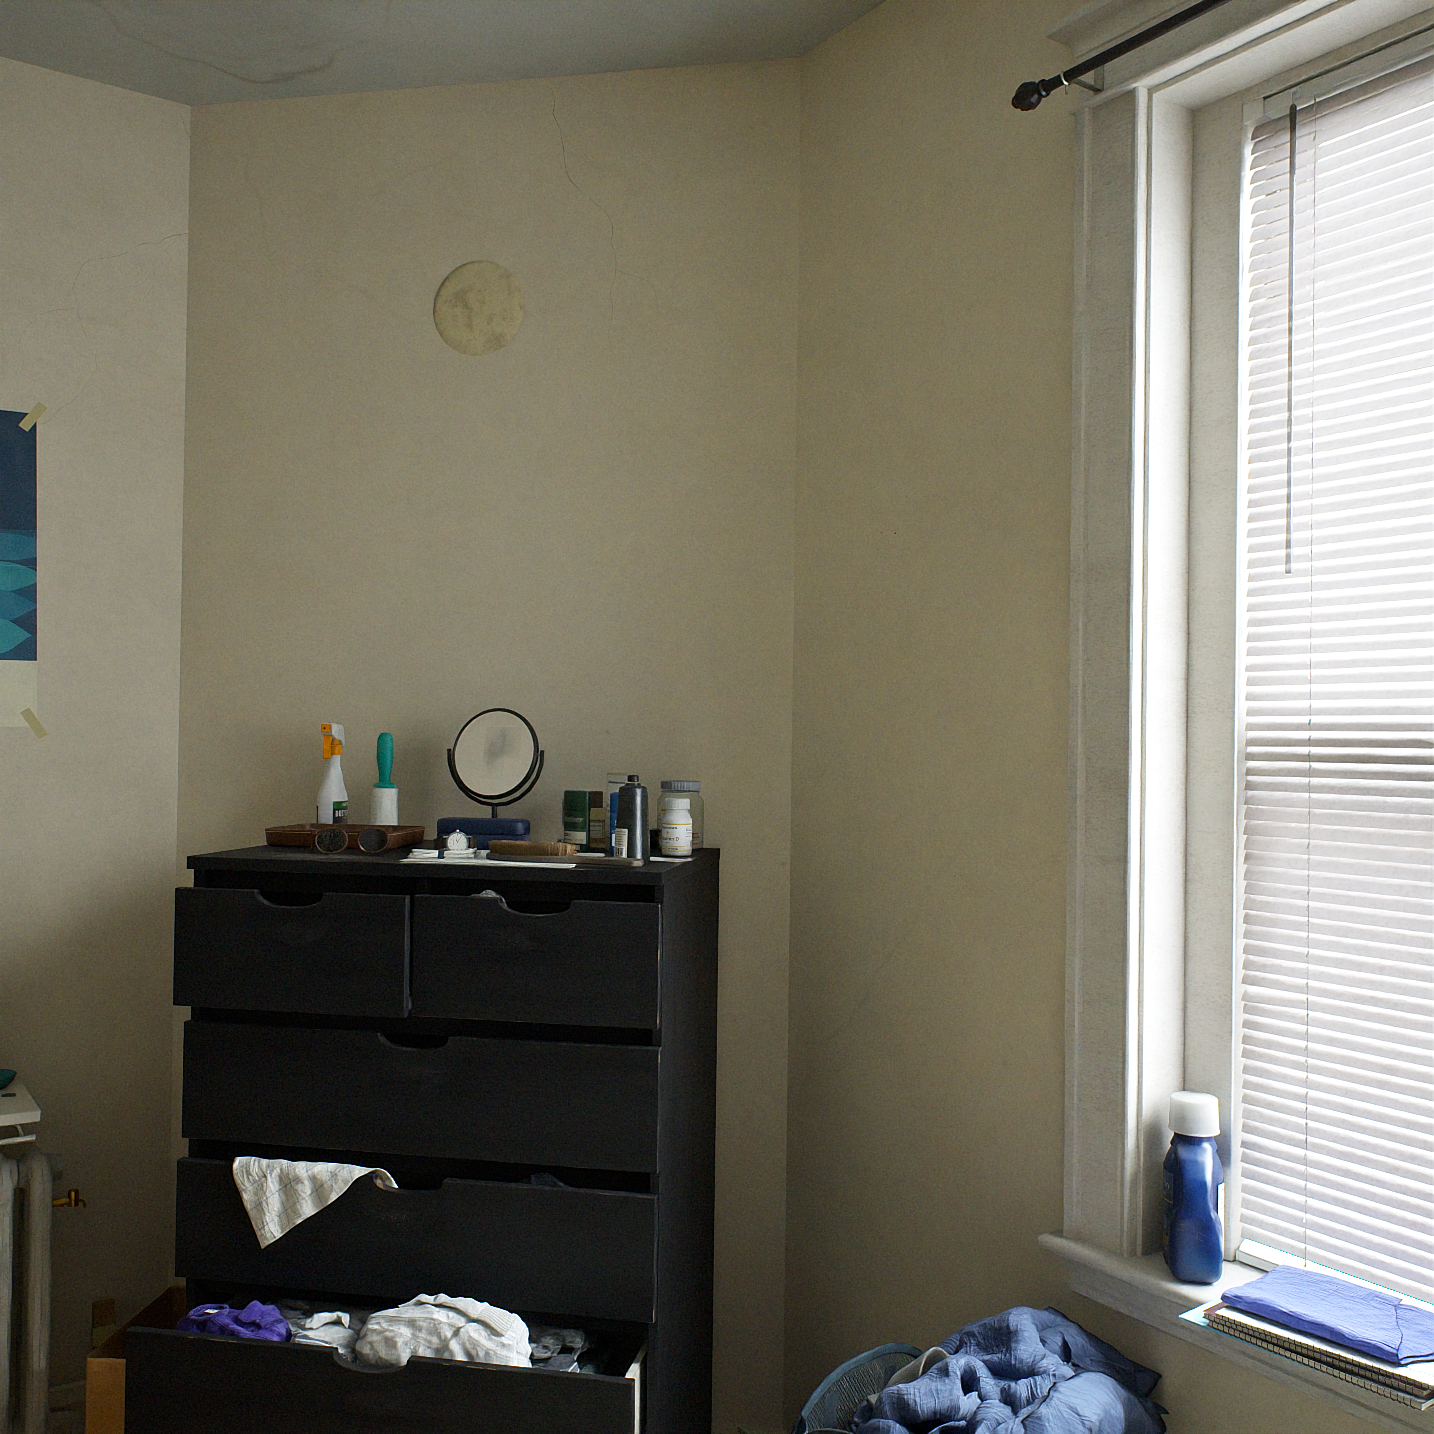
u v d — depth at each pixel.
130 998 2.770
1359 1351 1.552
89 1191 2.726
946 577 2.246
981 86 2.201
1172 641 1.941
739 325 2.614
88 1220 2.725
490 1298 2.123
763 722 2.594
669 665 2.630
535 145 2.697
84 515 2.724
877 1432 1.771
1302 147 1.841
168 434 2.813
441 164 2.733
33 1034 2.670
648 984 2.083
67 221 2.708
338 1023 2.237
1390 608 1.730
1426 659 1.688
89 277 2.730
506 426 2.699
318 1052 2.196
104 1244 2.741
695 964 2.355
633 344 2.653
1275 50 1.794
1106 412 1.955
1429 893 1.680
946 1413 1.732
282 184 2.798
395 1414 2.014
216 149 2.827
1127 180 1.932
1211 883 1.920
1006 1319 1.875
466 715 2.706
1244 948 1.890
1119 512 1.932
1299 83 1.841
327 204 2.778
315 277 2.781
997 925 2.137
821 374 2.529
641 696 2.639
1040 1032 2.060
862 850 2.408
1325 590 1.799
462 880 2.201
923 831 2.280
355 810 2.747
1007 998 2.117
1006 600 2.134
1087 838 1.969
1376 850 1.739
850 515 2.453
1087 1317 1.976
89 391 2.730
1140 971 1.909
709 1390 2.526
